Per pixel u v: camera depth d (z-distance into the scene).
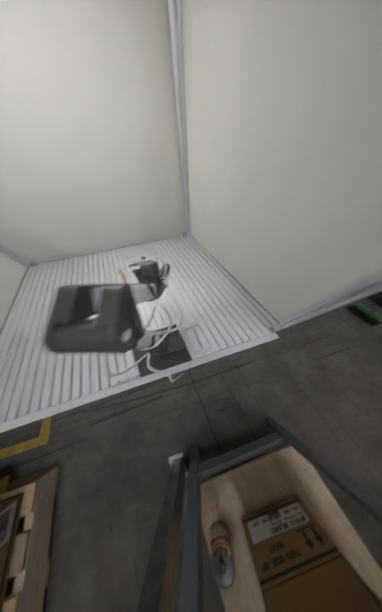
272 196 0.390
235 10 0.293
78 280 0.828
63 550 0.661
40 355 0.567
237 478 0.625
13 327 0.647
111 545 0.663
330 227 0.305
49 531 0.681
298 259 0.400
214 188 0.600
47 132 0.519
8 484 0.789
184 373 1.103
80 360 0.541
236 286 0.738
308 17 0.219
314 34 0.221
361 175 0.238
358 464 0.778
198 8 0.355
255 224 0.485
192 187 0.762
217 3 0.316
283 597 0.362
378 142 0.211
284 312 0.540
